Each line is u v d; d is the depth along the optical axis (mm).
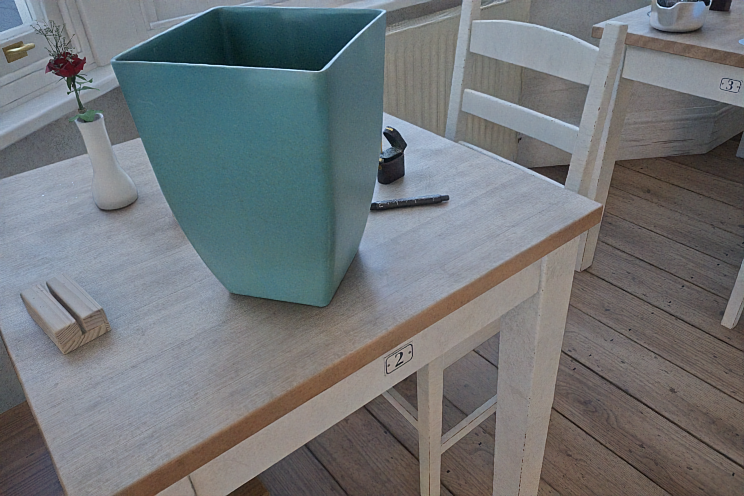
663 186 2317
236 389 575
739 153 2455
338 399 664
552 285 856
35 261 775
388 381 711
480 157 950
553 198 834
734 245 1979
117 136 1405
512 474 1116
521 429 1030
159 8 1422
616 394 1496
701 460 1334
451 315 736
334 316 654
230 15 671
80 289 667
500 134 2183
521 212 808
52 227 843
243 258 632
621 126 1647
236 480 613
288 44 670
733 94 1342
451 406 1492
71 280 682
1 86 1110
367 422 1465
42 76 1187
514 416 1031
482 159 943
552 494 1284
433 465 1208
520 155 2464
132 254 776
